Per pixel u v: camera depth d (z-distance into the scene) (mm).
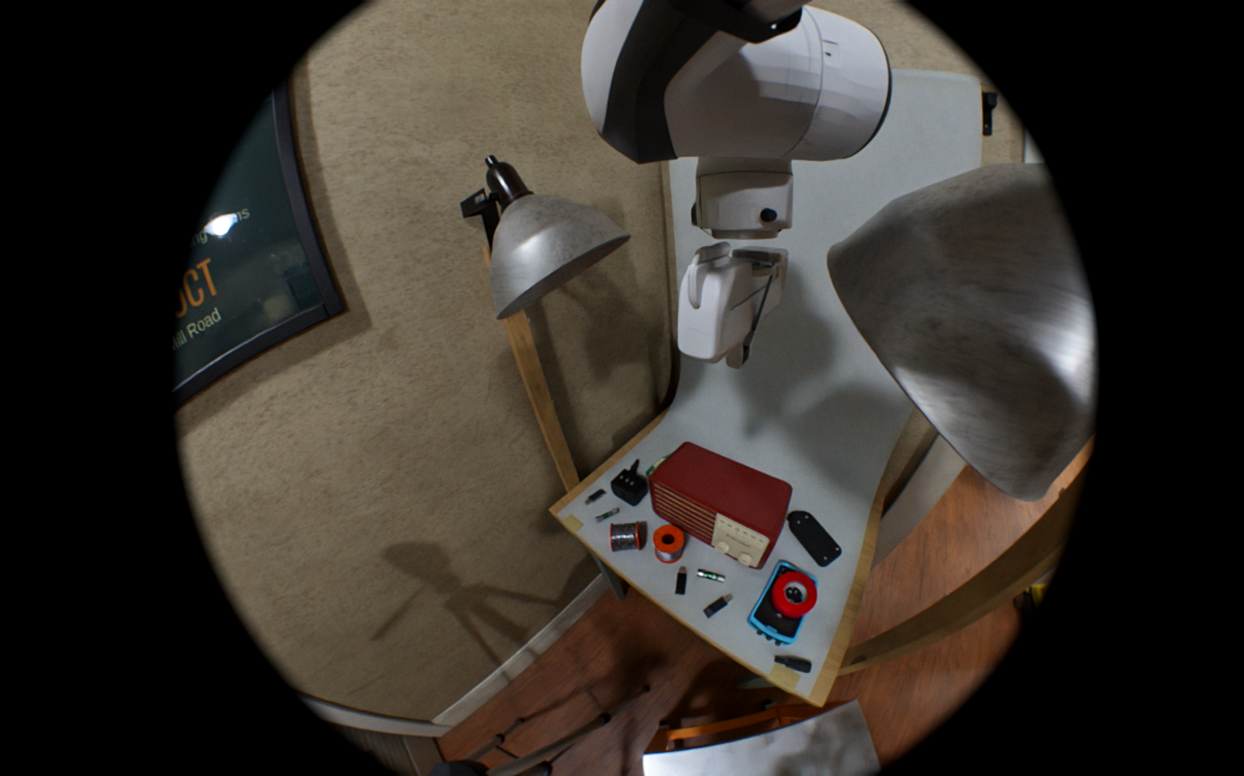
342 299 279
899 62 234
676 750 268
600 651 845
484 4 232
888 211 109
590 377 683
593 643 872
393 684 401
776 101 97
